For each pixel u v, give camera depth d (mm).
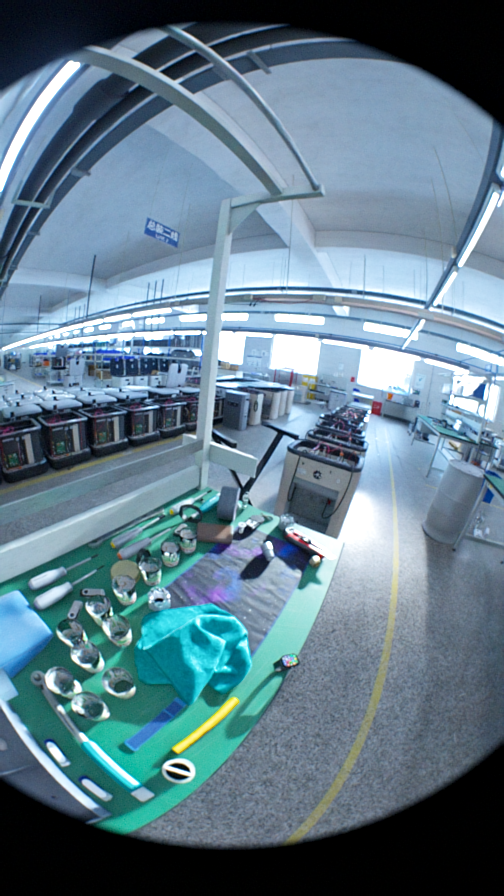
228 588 507
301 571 571
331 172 1998
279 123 227
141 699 230
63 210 2874
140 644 327
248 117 1192
